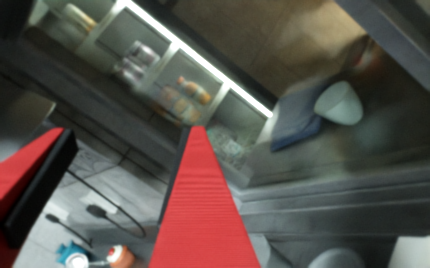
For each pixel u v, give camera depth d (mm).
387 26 422
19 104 484
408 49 433
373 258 674
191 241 66
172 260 63
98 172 1063
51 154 96
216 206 74
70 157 103
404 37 424
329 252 756
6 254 80
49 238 1989
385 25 422
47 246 1979
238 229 68
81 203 1448
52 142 99
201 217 71
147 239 1358
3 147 455
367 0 407
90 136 936
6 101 481
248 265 61
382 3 415
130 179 998
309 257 786
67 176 1228
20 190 85
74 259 1759
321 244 784
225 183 80
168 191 83
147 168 981
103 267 1589
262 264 879
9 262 81
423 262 547
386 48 444
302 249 815
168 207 74
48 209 1665
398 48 437
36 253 1953
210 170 84
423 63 439
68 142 102
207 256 63
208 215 72
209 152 90
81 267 1755
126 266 1389
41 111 495
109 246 1690
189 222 70
